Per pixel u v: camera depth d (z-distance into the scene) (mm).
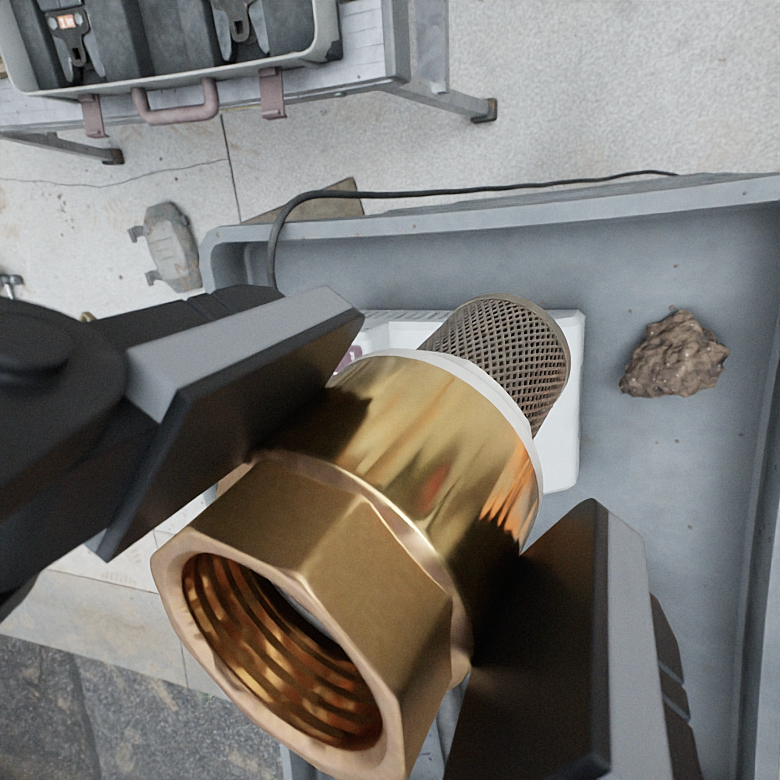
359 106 1227
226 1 724
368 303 473
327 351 70
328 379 83
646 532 440
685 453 409
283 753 649
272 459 69
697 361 361
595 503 70
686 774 50
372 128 1230
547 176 1118
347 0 702
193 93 819
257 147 1358
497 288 424
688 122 1010
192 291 1588
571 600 58
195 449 52
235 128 1367
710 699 465
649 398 406
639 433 417
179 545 64
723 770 480
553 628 57
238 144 1377
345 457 65
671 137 1025
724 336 376
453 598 64
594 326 405
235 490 65
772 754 410
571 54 1046
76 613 2409
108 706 2523
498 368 96
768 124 973
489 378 89
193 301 61
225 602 81
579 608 55
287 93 761
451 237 426
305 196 443
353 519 60
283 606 88
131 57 796
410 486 64
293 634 85
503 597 75
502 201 691
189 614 76
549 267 404
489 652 67
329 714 76
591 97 1052
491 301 115
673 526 430
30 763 2939
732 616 435
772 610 377
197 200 1479
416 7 921
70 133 1574
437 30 918
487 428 76
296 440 68
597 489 444
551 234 397
